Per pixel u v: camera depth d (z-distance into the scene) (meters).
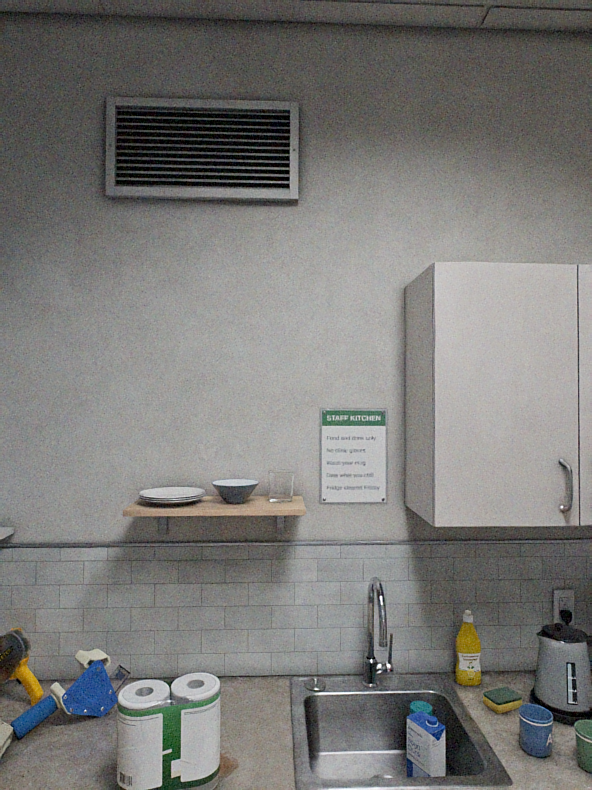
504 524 1.450
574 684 1.488
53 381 1.729
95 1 1.693
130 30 1.764
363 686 1.668
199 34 1.774
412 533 1.772
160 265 1.753
